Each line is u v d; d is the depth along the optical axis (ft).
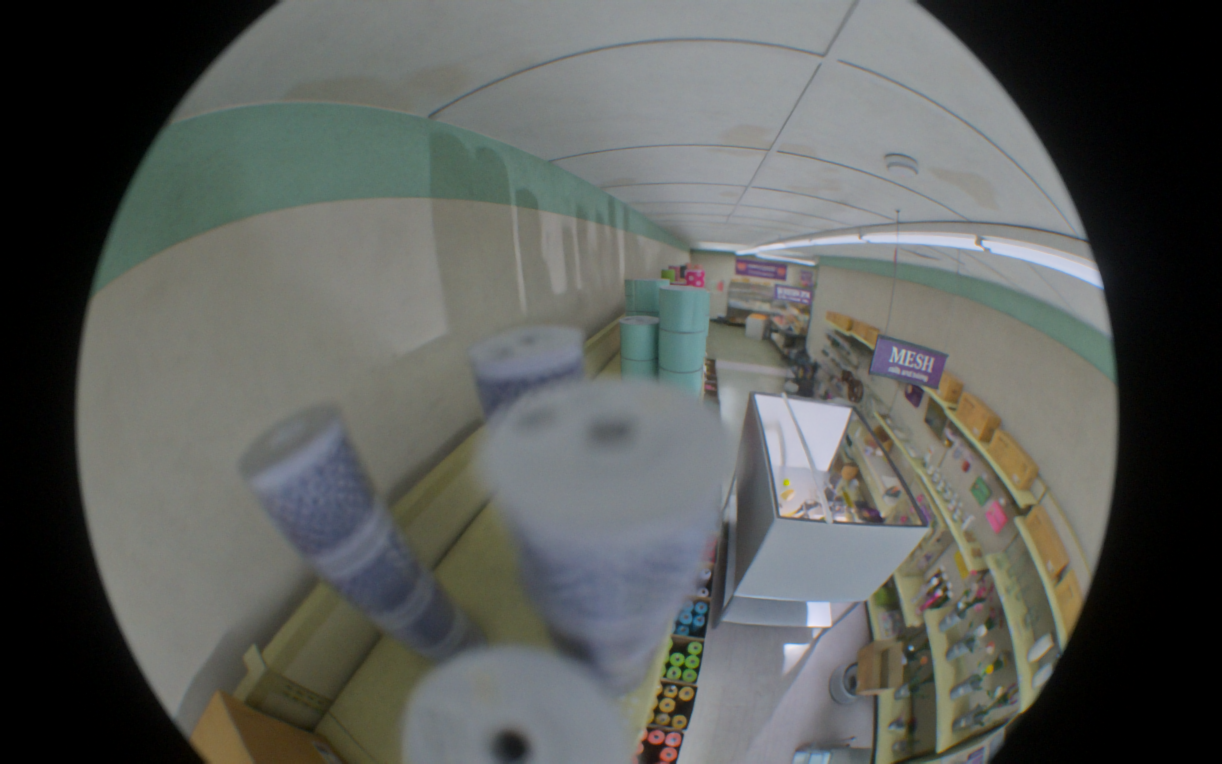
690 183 3.962
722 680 5.540
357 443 1.485
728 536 9.967
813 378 17.745
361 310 1.380
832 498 7.289
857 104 0.683
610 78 1.144
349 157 0.899
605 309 5.672
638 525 0.301
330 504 0.529
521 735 0.405
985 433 2.913
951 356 4.773
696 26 0.530
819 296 16.724
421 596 0.821
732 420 16.982
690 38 0.643
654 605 0.415
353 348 1.382
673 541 0.330
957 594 2.791
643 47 0.773
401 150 1.204
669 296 2.179
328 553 0.528
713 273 37.421
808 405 8.160
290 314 0.942
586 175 3.657
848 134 1.118
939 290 4.922
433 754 0.227
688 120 1.733
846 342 12.134
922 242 2.409
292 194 0.692
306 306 1.024
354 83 0.520
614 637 0.462
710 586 6.279
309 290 1.016
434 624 0.862
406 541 0.840
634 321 2.670
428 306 1.893
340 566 0.560
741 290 36.795
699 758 3.680
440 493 1.707
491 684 0.374
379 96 0.755
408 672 0.987
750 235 11.480
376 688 0.846
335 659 0.811
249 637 0.526
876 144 1.031
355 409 1.454
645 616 0.432
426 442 2.070
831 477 6.851
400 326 1.695
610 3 0.422
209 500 0.528
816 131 1.309
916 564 4.561
